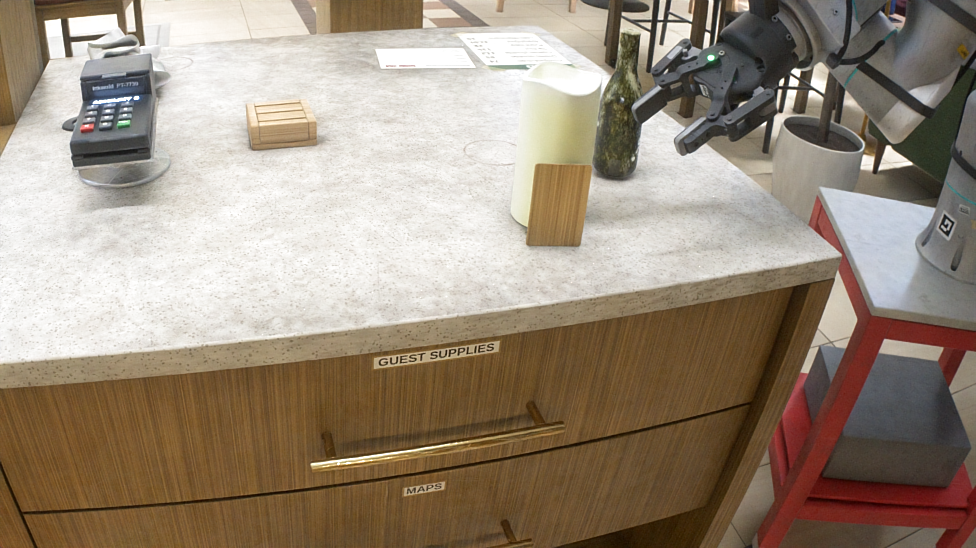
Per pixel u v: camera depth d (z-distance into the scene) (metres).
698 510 0.919
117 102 0.857
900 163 2.625
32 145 0.973
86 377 0.611
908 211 1.058
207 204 0.813
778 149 2.195
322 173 0.868
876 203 1.085
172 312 0.647
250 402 0.673
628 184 0.827
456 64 1.192
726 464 0.856
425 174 0.858
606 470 0.807
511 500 0.803
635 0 4.840
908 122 0.647
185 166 0.896
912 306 0.832
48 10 3.149
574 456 0.783
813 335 0.733
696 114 3.044
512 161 0.883
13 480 0.686
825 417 0.950
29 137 0.998
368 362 0.670
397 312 0.638
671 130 0.961
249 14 4.525
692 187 0.818
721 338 0.733
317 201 0.811
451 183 0.838
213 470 0.711
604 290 0.652
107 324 0.634
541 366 0.705
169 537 0.753
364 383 0.681
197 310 0.649
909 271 0.904
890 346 1.647
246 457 0.707
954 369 1.140
